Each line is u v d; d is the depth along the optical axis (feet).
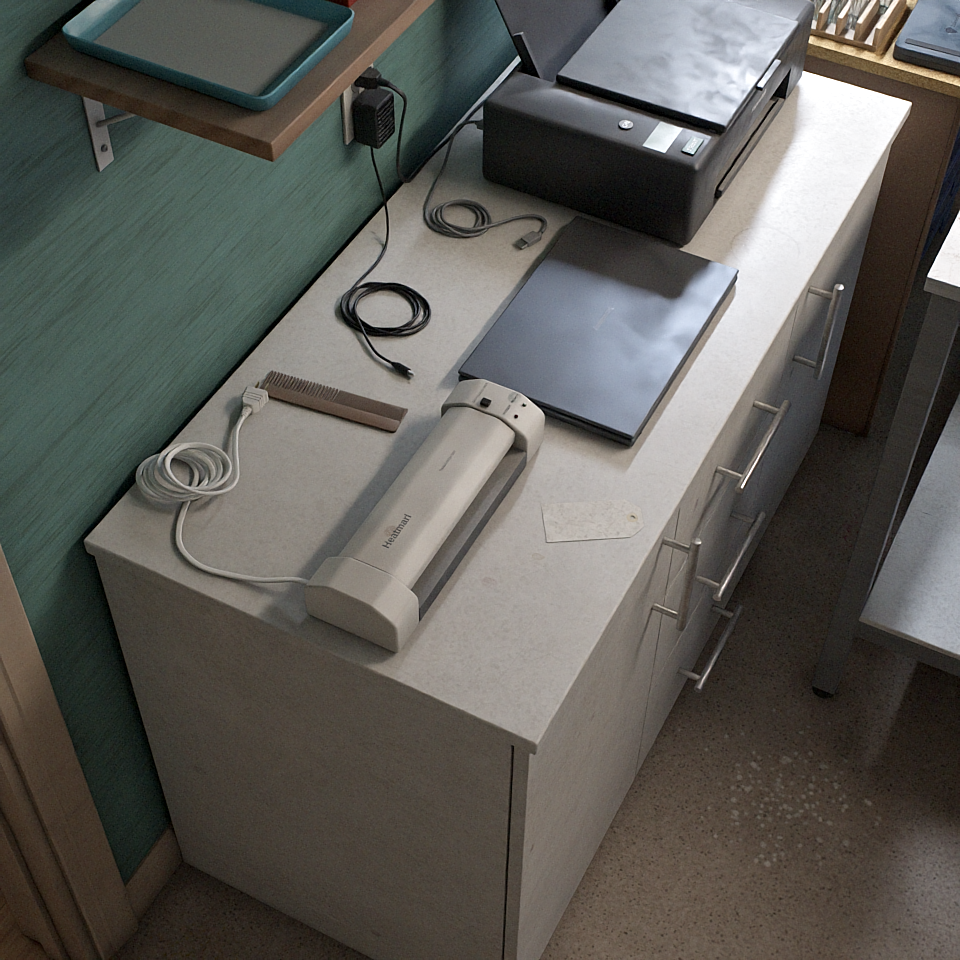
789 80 7.081
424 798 5.690
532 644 5.217
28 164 4.544
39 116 4.509
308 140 6.012
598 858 7.434
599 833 7.085
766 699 8.030
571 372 5.962
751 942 7.163
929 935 7.193
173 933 7.168
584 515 5.584
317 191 6.234
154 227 5.265
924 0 7.667
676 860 7.431
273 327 6.323
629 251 6.426
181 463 5.733
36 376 4.967
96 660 6.011
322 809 6.198
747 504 7.482
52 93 4.524
